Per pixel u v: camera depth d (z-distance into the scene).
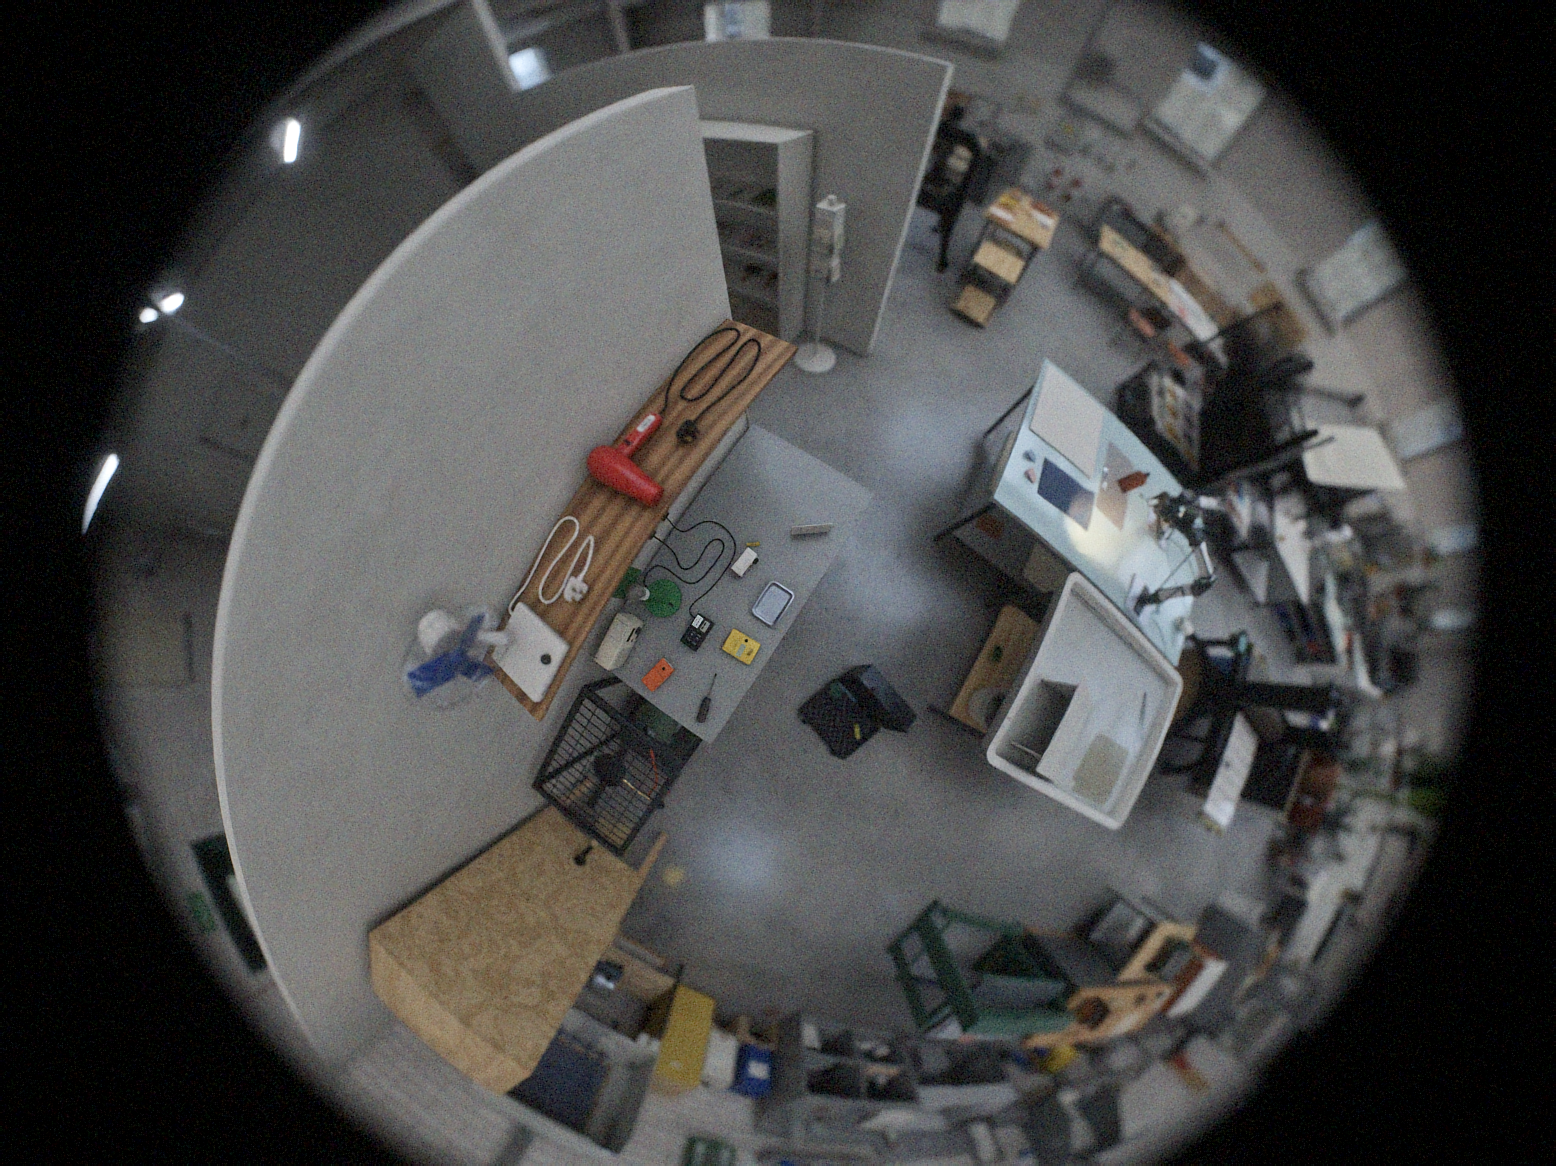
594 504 0.737
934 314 2.567
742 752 2.073
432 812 0.626
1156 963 0.942
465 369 0.333
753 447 1.392
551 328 0.422
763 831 1.991
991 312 2.291
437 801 0.642
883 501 2.298
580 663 1.235
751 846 1.973
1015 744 1.280
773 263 1.955
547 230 0.289
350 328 0.152
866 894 1.906
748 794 2.031
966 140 1.294
